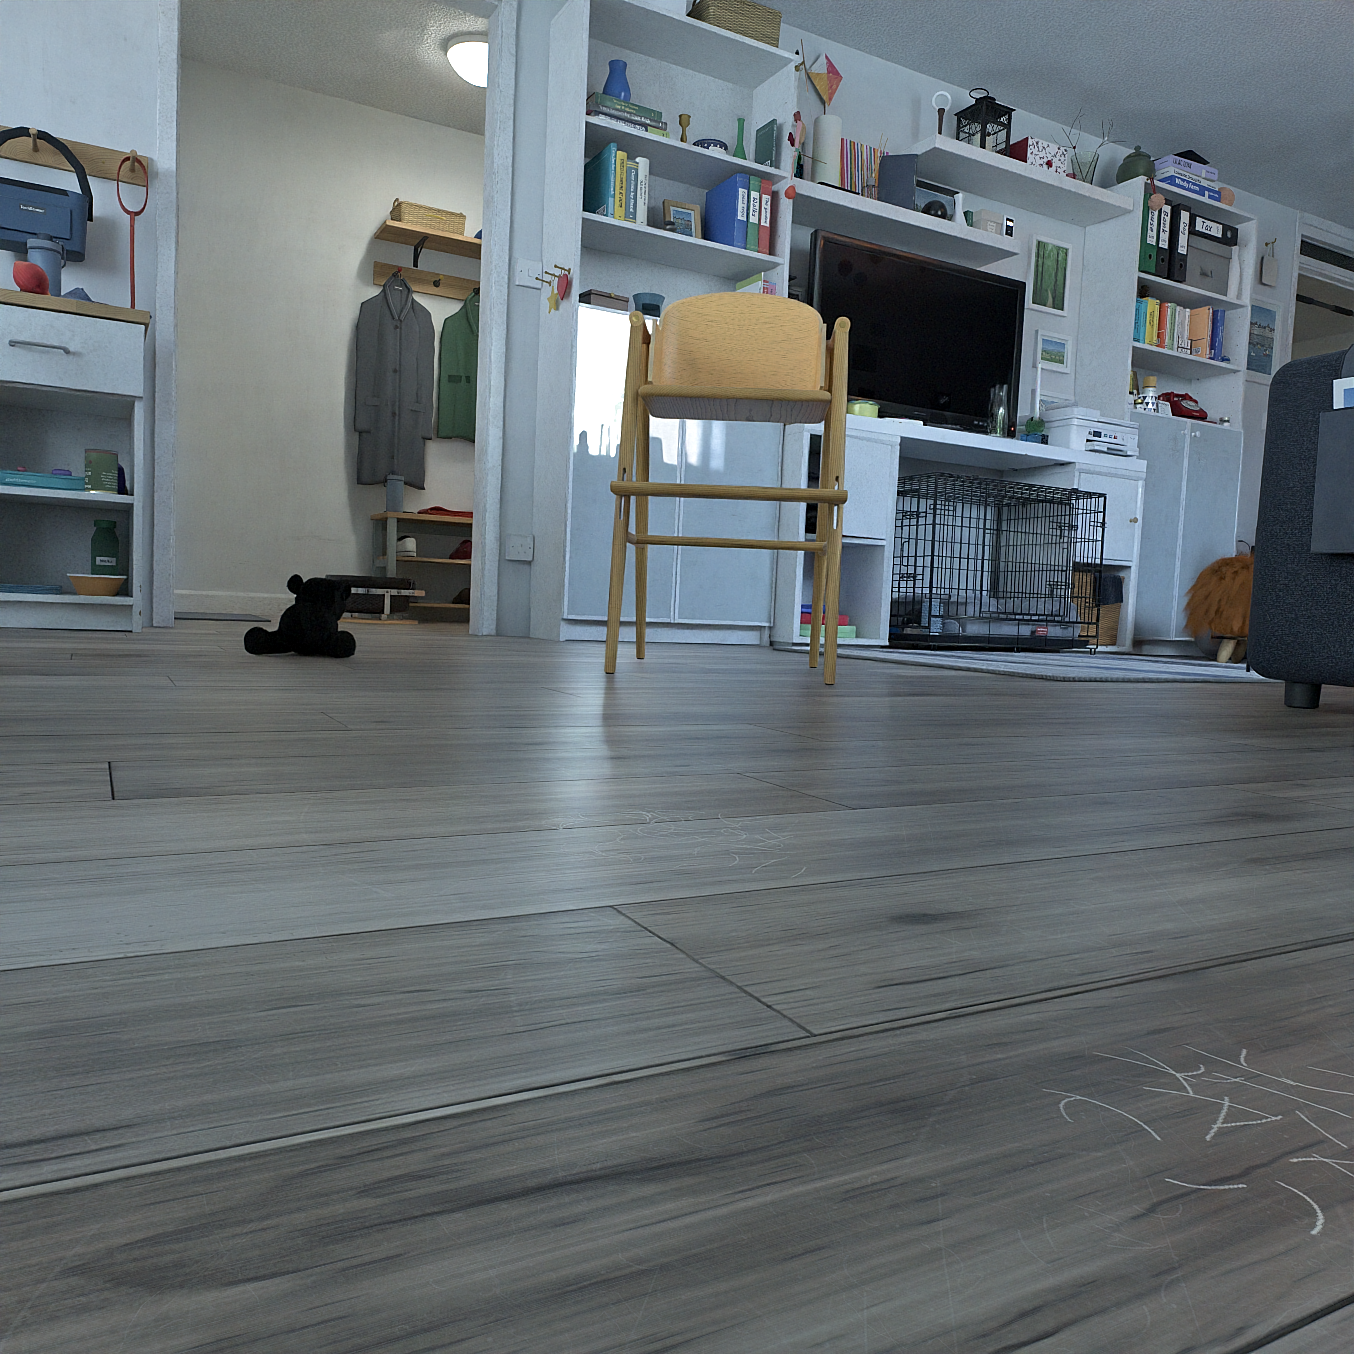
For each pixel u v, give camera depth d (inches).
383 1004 14.38
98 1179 9.89
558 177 136.21
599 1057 13.03
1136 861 25.12
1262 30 151.85
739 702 61.41
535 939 17.39
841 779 35.26
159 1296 8.32
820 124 152.35
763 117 150.96
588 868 22.11
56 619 105.49
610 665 79.13
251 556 185.72
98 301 117.45
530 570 144.11
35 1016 13.47
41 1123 10.86
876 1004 15.21
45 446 115.00
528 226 140.00
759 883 21.54
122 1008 13.84
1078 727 56.04
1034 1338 8.31
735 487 78.97
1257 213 210.42
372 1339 7.96
